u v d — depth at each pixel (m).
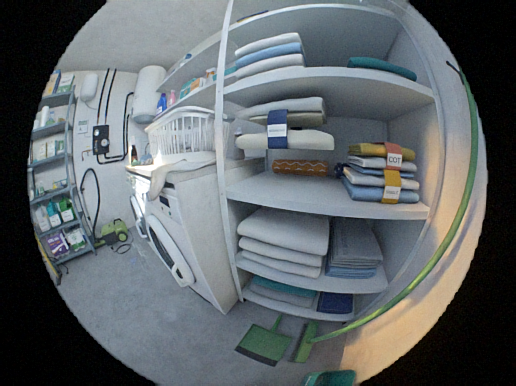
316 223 0.452
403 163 0.222
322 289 0.333
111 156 0.935
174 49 0.843
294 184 0.486
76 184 0.460
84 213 0.542
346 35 0.231
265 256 0.472
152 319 0.283
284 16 0.217
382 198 0.245
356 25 0.152
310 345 0.214
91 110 0.524
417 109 0.179
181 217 0.338
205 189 0.408
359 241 0.378
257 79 0.304
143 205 0.620
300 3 0.230
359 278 0.309
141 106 0.955
